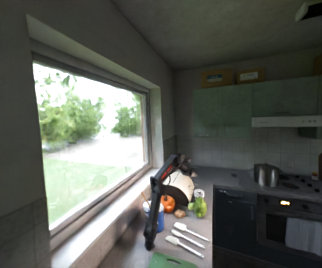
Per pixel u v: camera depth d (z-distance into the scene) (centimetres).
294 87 161.9
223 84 190.6
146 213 116.9
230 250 184.0
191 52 173.3
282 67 190.0
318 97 155.8
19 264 49.9
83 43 74.8
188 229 105.5
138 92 164.3
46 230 57.3
